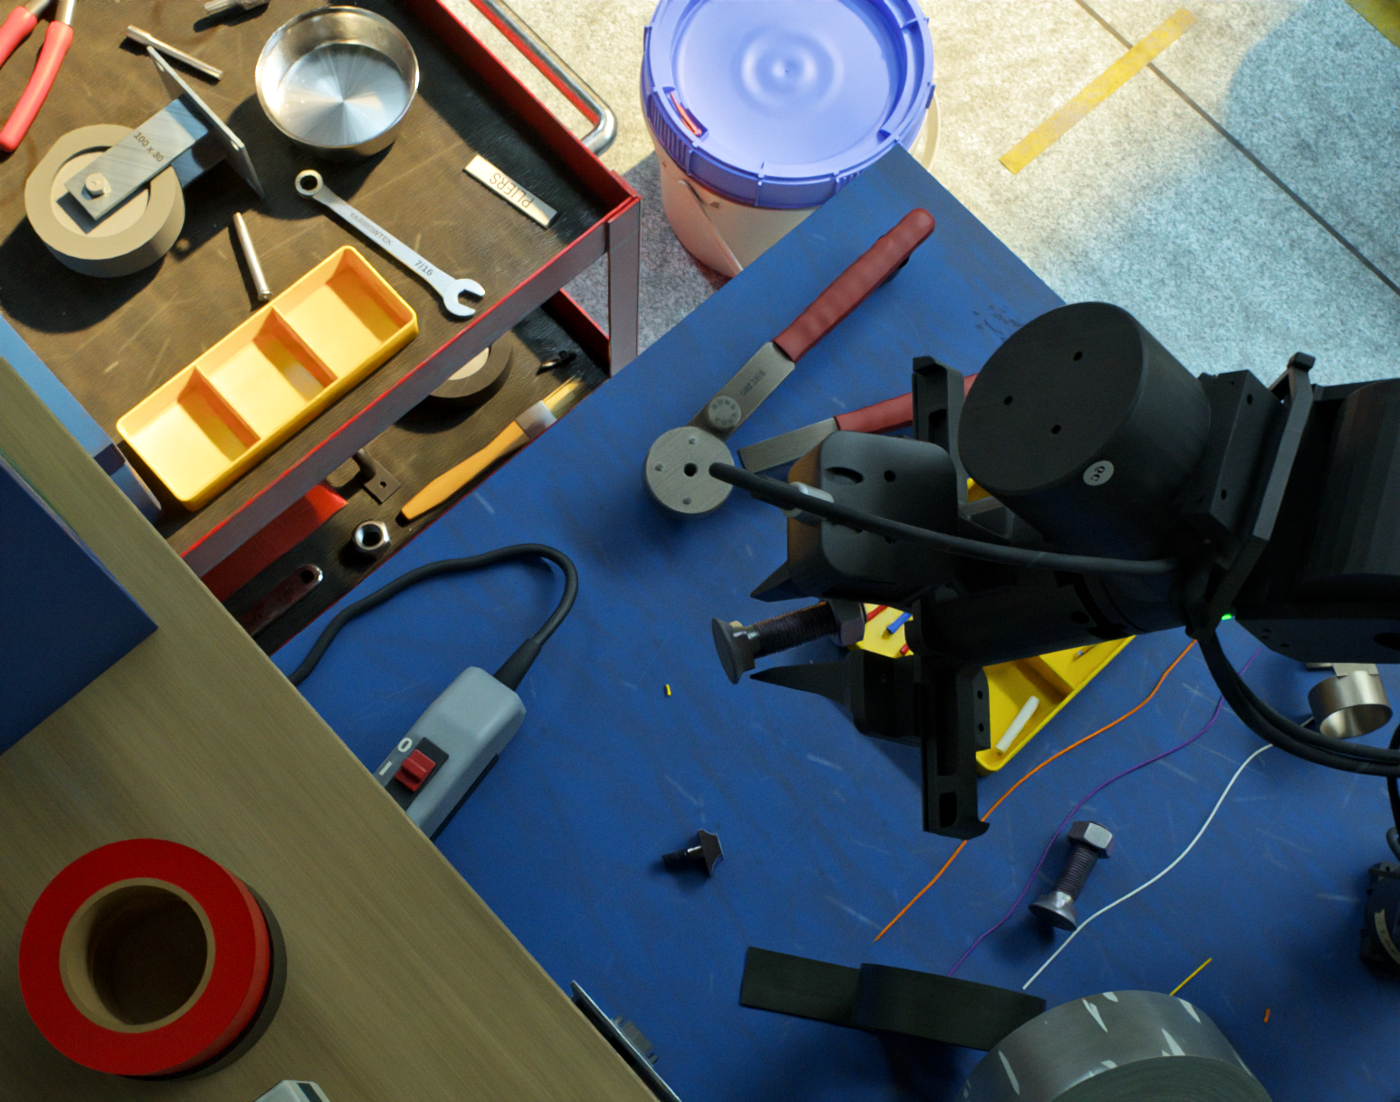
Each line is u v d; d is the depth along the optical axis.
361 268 1.153
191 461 1.126
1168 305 1.991
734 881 0.904
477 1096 0.487
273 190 1.176
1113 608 0.528
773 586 0.648
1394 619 0.452
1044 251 2.007
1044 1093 0.757
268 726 0.513
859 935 0.897
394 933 0.498
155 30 1.206
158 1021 0.455
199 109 1.129
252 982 0.459
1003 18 2.081
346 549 1.387
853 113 1.780
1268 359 1.976
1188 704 0.929
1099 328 0.471
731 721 0.925
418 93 1.195
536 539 0.949
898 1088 0.879
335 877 0.502
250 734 0.512
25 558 0.428
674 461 0.920
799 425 0.966
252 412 1.134
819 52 1.797
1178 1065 0.758
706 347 0.977
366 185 1.178
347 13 1.166
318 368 1.142
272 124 1.188
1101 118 2.049
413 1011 0.493
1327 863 0.908
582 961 0.893
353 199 1.175
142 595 0.522
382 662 0.931
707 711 0.926
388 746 0.920
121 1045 0.453
